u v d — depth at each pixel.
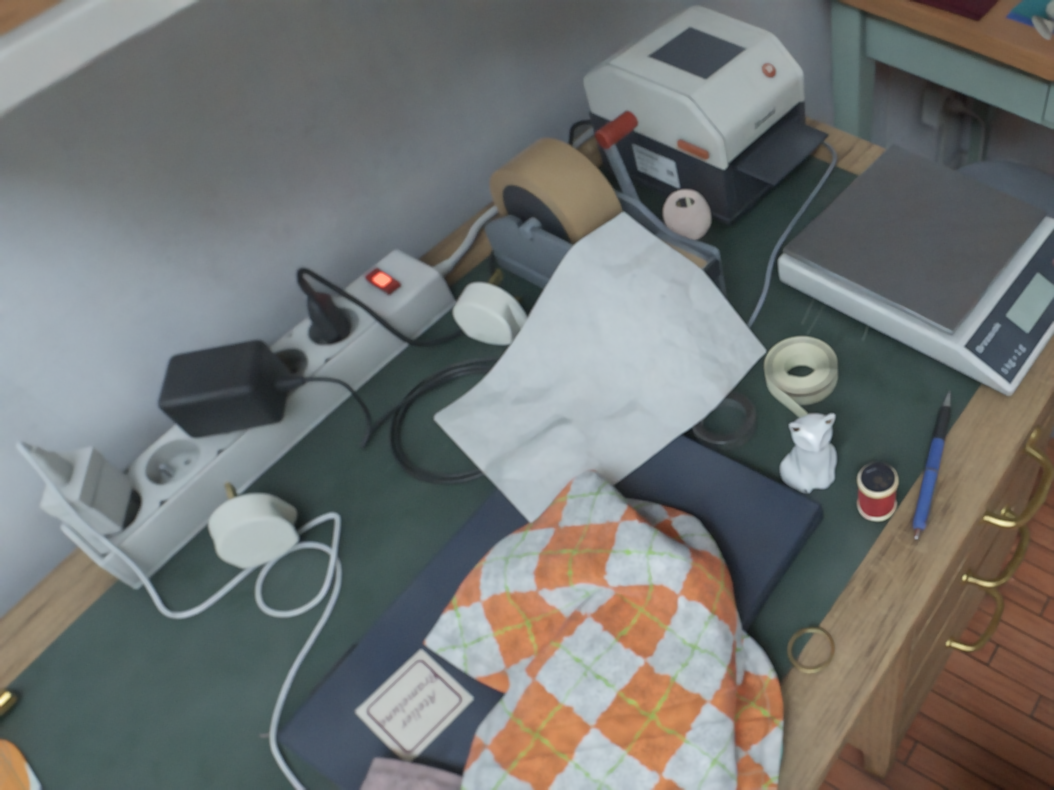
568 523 0.532
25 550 0.542
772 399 0.685
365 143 0.664
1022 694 1.326
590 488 0.544
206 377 0.546
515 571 0.513
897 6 1.047
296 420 0.614
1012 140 1.873
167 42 0.498
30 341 0.496
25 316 0.487
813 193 0.821
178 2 0.314
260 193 0.602
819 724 0.544
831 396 0.691
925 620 0.796
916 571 0.611
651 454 0.618
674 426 0.633
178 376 0.545
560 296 0.655
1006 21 1.038
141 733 0.494
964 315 0.699
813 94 1.272
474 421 0.645
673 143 0.737
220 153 0.561
